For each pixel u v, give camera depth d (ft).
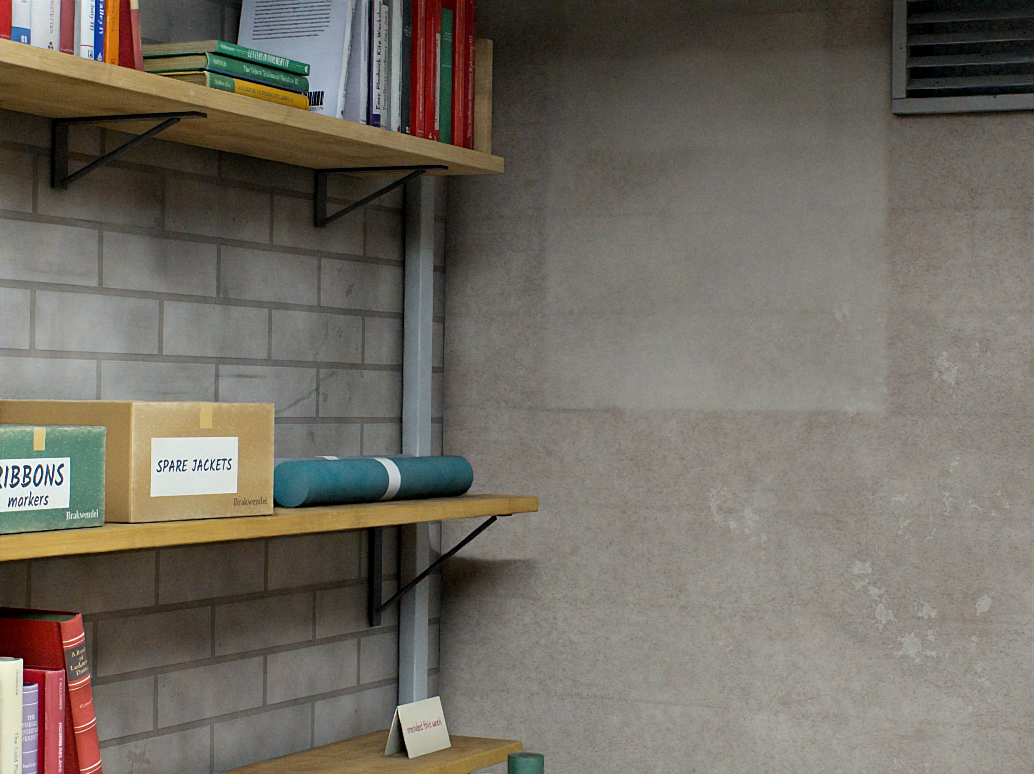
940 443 10.049
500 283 10.985
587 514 10.773
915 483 10.095
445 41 9.708
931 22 10.017
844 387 10.241
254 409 8.107
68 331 8.338
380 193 9.843
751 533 10.421
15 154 8.041
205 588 9.192
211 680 9.238
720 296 10.501
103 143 8.523
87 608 8.460
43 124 8.187
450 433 11.090
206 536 7.748
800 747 10.307
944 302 10.049
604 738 10.720
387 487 9.363
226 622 9.338
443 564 11.097
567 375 10.827
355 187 10.288
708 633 10.504
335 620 10.161
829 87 10.289
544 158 10.893
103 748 8.559
